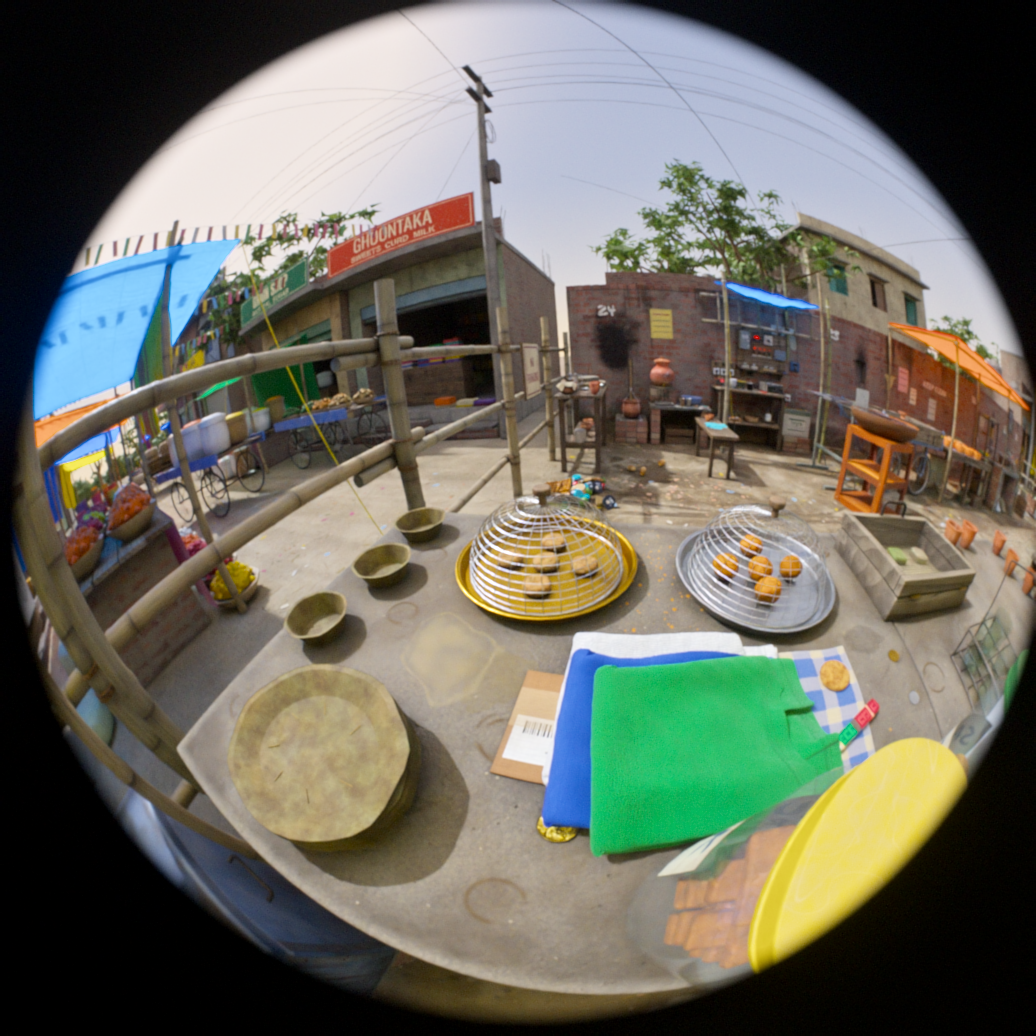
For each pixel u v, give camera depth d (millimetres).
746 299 3235
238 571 1635
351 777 186
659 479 3077
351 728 232
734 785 159
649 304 3814
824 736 170
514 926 92
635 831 150
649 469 3337
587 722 249
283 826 114
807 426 3575
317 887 90
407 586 492
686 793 165
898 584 253
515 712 290
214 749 183
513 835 175
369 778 188
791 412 3585
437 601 458
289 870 94
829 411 3551
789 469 3160
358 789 176
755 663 263
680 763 192
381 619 424
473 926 90
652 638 335
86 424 161
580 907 107
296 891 192
